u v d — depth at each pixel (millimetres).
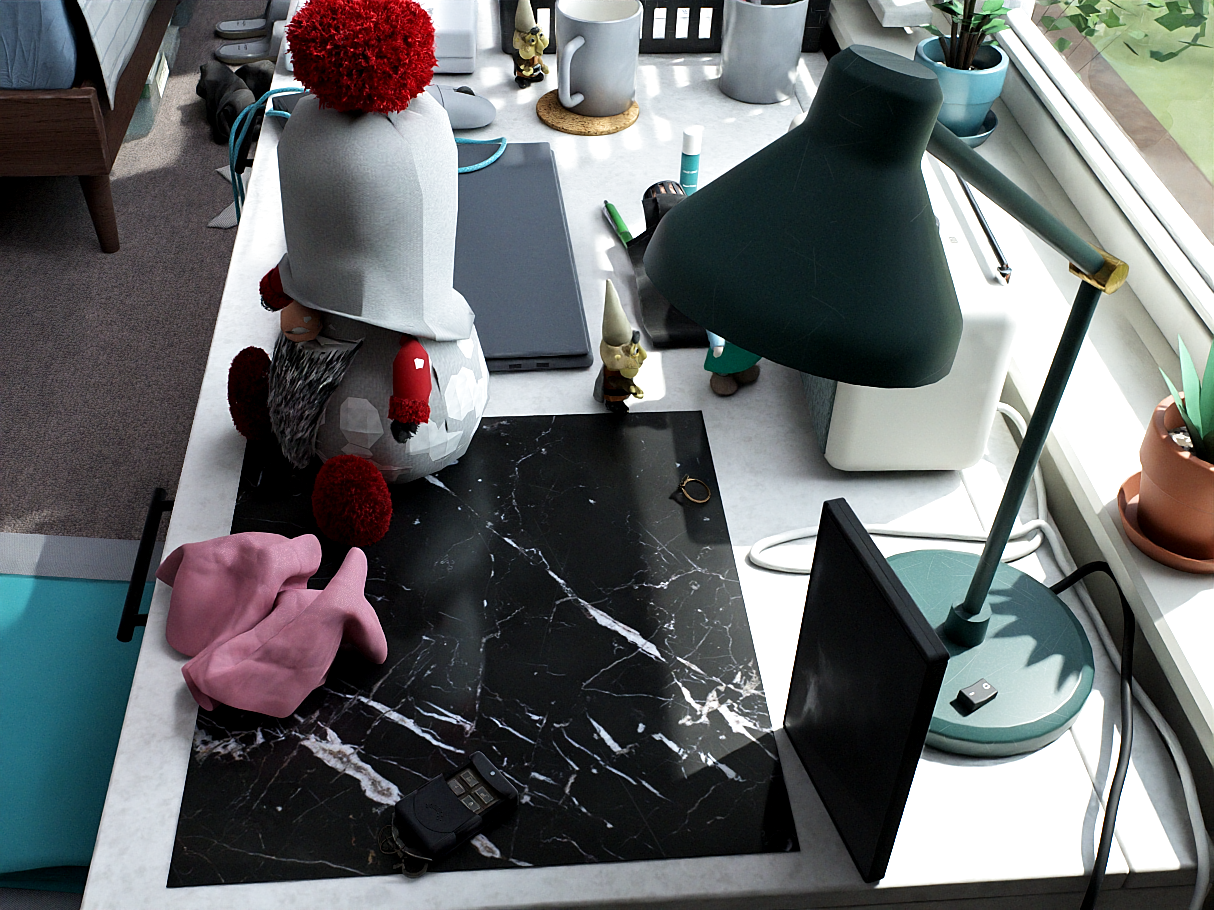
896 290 463
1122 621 845
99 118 2231
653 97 1341
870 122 457
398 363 797
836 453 888
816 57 1426
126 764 716
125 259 2433
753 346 460
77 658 1119
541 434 934
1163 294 973
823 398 889
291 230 776
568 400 966
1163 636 757
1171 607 770
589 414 952
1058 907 703
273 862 672
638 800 707
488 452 917
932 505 892
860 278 458
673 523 869
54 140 2232
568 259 1073
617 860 679
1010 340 834
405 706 749
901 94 453
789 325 455
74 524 1909
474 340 864
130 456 2024
